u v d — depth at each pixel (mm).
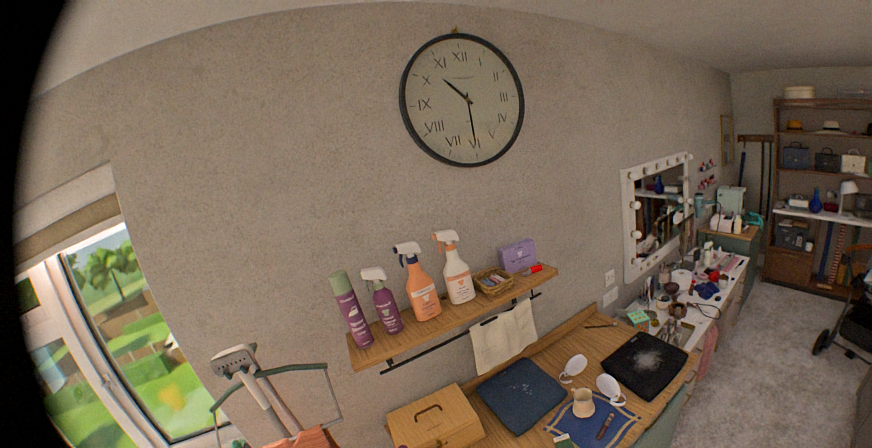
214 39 457
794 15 867
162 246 459
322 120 699
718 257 2069
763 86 2407
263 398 511
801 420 1176
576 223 1376
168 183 455
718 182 2647
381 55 758
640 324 1447
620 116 1468
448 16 851
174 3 288
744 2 853
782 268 2468
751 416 1379
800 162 2175
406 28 782
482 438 899
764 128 2562
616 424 865
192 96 458
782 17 925
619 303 1740
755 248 2245
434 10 819
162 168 438
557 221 1299
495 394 1047
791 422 1202
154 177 425
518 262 1088
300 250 717
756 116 2595
